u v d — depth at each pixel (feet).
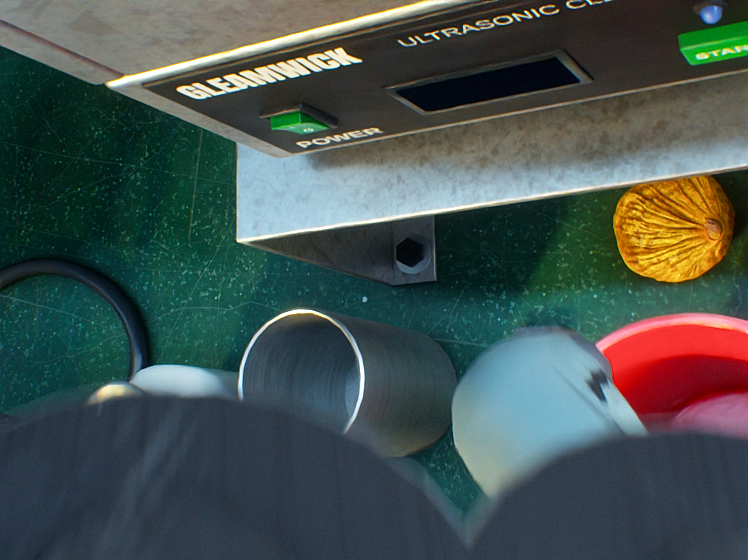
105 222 1.883
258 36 0.849
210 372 1.481
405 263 1.550
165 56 0.884
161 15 0.804
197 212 1.785
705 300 1.364
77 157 1.940
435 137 1.146
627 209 1.385
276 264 1.693
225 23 0.822
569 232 1.466
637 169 1.033
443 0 0.798
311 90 0.963
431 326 1.547
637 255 1.367
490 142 1.113
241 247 1.731
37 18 0.801
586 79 0.943
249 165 1.260
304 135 1.093
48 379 1.897
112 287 1.823
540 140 1.087
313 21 0.823
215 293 1.743
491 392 0.308
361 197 1.180
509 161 1.100
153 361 1.786
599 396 0.304
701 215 1.317
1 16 0.795
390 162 1.168
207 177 1.785
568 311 1.450
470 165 1.121
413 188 1.150
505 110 1.031
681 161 1.013
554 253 1.472
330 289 1.638
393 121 1.056
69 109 1.968
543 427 0.295
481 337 1.507
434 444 1.518
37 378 1.910
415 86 0.951
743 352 1.114
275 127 1.016
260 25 0.828
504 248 1.509
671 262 1.339
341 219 1.188
